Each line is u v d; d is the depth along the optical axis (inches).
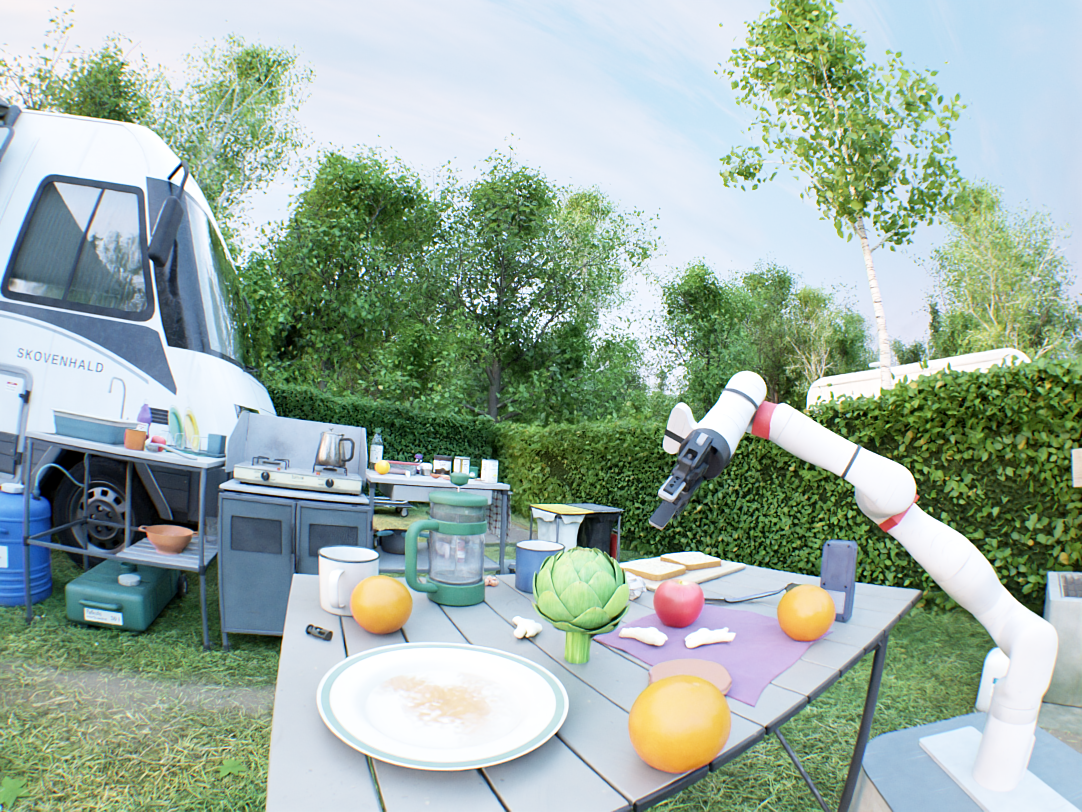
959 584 18.95
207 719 29.63
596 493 178.48
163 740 23.26
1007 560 53.50
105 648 32.42
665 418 1365.69
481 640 18.26
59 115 49.53
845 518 89.00
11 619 25.88
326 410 215.29
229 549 49.29
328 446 68.13
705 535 125.44
